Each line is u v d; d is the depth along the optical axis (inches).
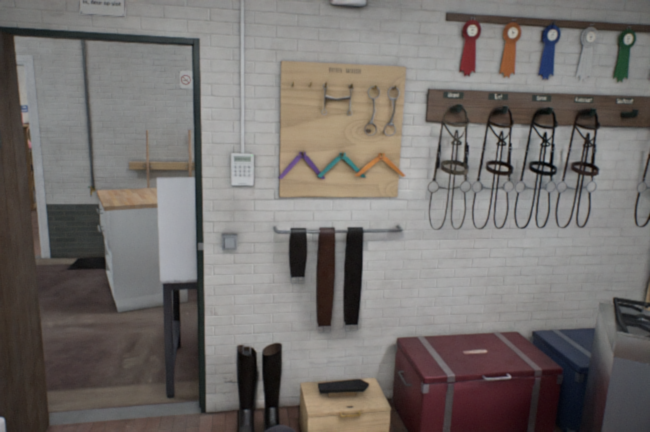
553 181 120.36
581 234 124.87
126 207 163.64
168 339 119.04
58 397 121.41
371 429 104.42
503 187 115.37
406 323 121.57
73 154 214.77
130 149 218.37
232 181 105.79
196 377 131.65
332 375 121.03
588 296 129.17
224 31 100.23
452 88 111.04
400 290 119.39
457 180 115.94
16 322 93.10
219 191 106.82
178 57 213.87
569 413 112.66
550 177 117.12
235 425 112.94
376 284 117.95
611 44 115.45
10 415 90.19
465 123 110.35
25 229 97.95
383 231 111.16
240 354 107.09
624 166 122.88
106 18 96.07
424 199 115.50
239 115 104.20
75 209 219.69
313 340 118.16
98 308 171.97
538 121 115.46
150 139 218.94
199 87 101.64
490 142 115.37
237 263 110.90
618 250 127.77
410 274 118.96
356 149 109.38
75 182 217.32
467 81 111.30
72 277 200.01
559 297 127.69
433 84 110.08
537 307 127.18
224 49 100.94
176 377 131.37
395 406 120.89
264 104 104.61
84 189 218.57
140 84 213.51
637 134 121.62
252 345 115.70
